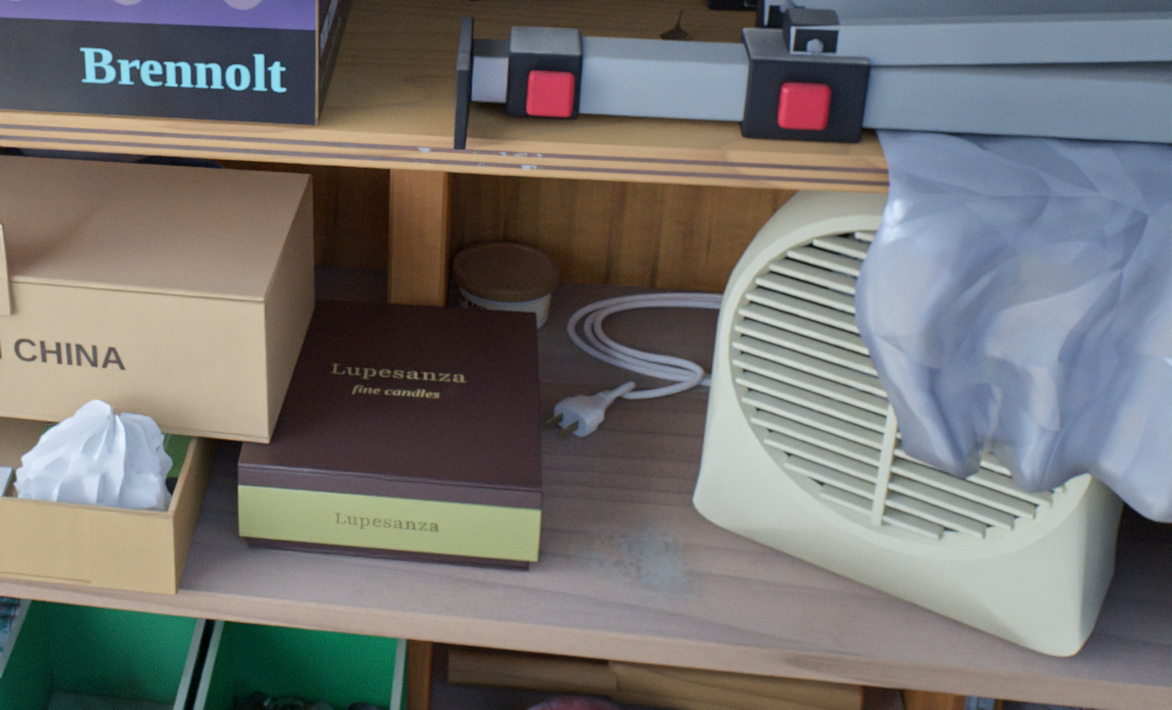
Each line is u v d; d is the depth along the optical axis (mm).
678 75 821
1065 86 788
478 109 867
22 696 1268
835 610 948
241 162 1301
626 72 826
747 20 967
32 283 997
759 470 966
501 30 966
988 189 772
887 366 808
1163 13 776
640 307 1244
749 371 962
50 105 874
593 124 846
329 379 1061
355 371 1069
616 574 983
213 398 997
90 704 1346
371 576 989
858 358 908
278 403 1023
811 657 918
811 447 947
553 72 822
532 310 1212
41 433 1111
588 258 1278
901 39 797
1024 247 770
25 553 983
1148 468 796
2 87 875
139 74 857
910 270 778
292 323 1057
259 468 982
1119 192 760
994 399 824
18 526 976
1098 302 771
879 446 912
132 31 848
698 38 945
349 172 1287
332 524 989
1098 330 781
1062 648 896
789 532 973
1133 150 788
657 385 1156
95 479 970
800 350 922
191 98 857
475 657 1345
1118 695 891
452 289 1283
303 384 1057
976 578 904
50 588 1001
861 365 903
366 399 1040
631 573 980
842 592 961
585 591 970
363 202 1295
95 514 960
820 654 918
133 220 1054
